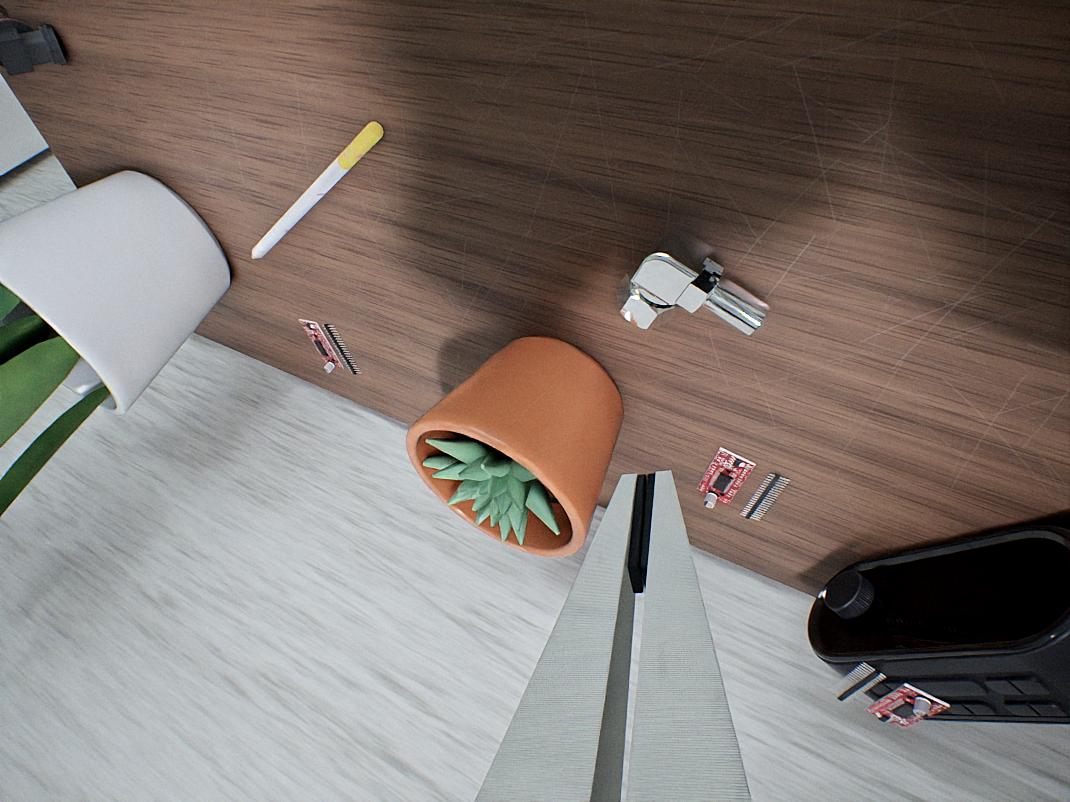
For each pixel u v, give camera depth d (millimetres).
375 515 507
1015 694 265
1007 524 288
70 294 395
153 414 604
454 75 272
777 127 219
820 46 195
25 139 951
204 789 391
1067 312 211
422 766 388
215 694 429
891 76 191
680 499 411
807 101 208
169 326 455
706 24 207
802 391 296
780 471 343
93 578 496
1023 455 259
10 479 450
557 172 280
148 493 544
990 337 232
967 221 208
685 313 300
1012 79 175
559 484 302
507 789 83
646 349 330
